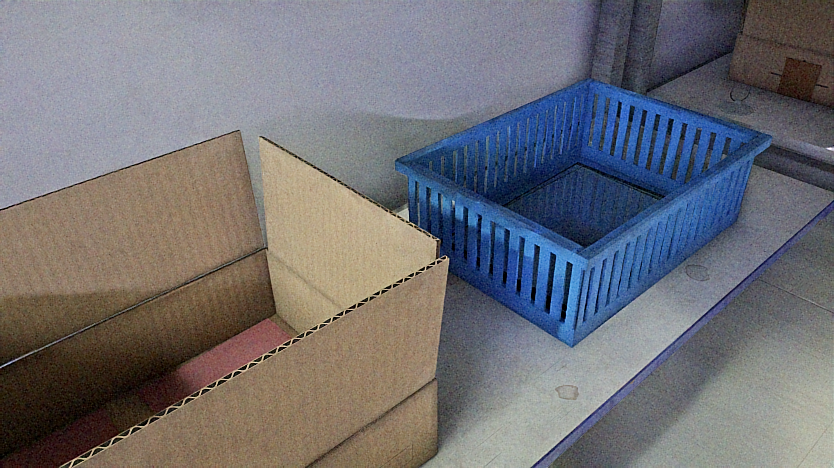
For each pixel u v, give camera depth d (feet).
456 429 1.629
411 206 2.168
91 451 0.872
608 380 1.754
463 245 2.051
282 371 1.048
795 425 2.286
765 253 2.210
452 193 1.941
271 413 1.083
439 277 1.225
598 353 1.837
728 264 2.163
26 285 1.449
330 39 2.109
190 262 1.698
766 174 2.645
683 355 2.568
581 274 1.720
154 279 1.647
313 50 2.083
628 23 2.972
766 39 3.250
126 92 1.747
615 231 1.737
